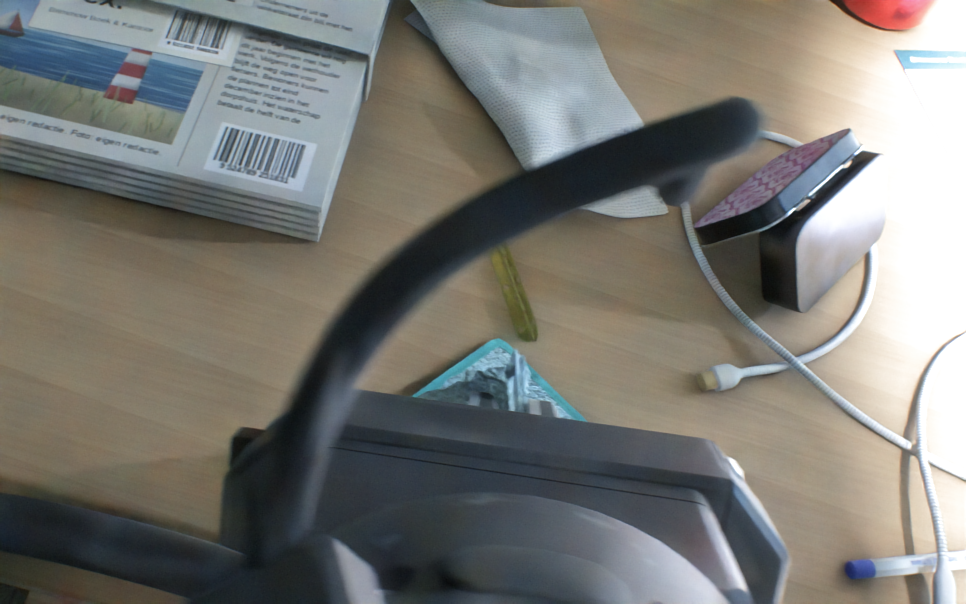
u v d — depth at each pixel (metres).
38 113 0.435
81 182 0.449
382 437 0.191
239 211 0.450
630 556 0.123
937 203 0.556
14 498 0.089
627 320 0.473
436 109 0.522
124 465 0.390
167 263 0.442
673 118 0.074
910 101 0.599
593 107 0.532
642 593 0.114
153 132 0.441
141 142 0.437
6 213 0.440
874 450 0.460
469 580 0.107
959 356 0.500
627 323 0.472
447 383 0.430
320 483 0.169
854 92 0.594
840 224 0.478
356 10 0.507
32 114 0.434
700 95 0.567
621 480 0.189
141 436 0.397
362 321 0.081
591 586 0.109
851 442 0.460
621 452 0.197
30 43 0.455
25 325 0.413
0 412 0.392
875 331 0.498
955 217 0.553
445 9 0.539
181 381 0.413
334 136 0.460
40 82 0.444
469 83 0.524
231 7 0.482
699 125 0.073
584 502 0.177
